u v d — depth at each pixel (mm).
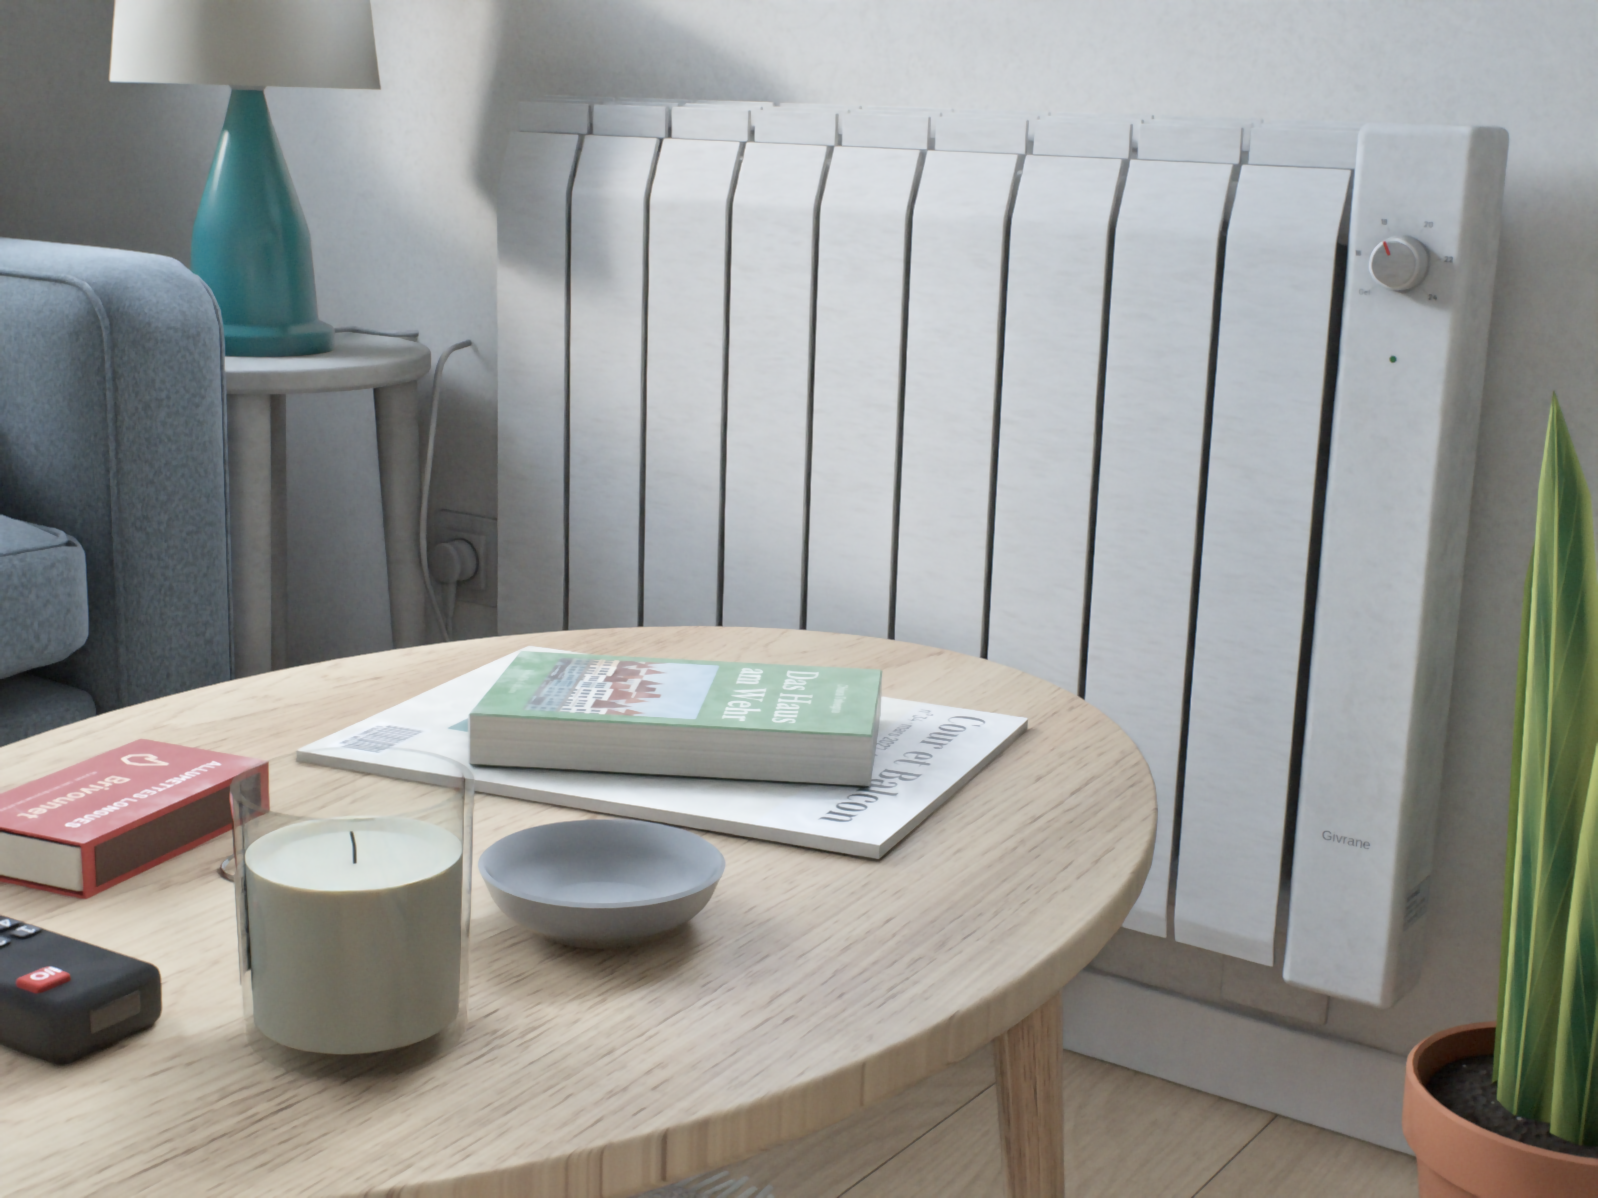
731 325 1609
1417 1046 1312
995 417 1511
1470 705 1433
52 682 1518
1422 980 1486
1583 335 1349
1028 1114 1021
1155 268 1402
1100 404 1468
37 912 765
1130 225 1408
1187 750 1449
